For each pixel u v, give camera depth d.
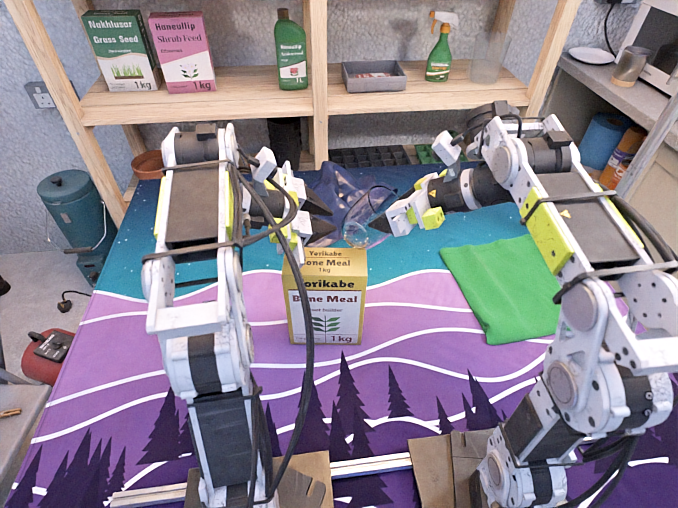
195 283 0.418
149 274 0.352
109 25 1.175
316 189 1.122
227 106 1.249
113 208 1.384
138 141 1.602
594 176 1.716
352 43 1.506
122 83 1.292
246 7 1.375
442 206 0.571
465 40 1.559
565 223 0.374
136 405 0.740
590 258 0.348
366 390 0.771
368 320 0.888
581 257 0.346
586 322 0.327
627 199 1.361
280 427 0.717
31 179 1.706
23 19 0.972
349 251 0.730
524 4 1.498
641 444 0.709
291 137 1.521
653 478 0.670
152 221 1.111
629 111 1.290
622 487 0.659
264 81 1.394
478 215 1.161
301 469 0.645
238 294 0.382
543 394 0.412
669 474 0.675
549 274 0.988
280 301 0.921
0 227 1.849
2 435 0.933
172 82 1.279
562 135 0.431
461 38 1.551
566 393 0.359
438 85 1.402
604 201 0.392
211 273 0.978
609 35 1.628
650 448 0.705
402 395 0.765
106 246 1.673
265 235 0.408
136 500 0.614
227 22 1.399
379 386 0.777
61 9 1.305
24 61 1.392
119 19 1.169
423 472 0.646
